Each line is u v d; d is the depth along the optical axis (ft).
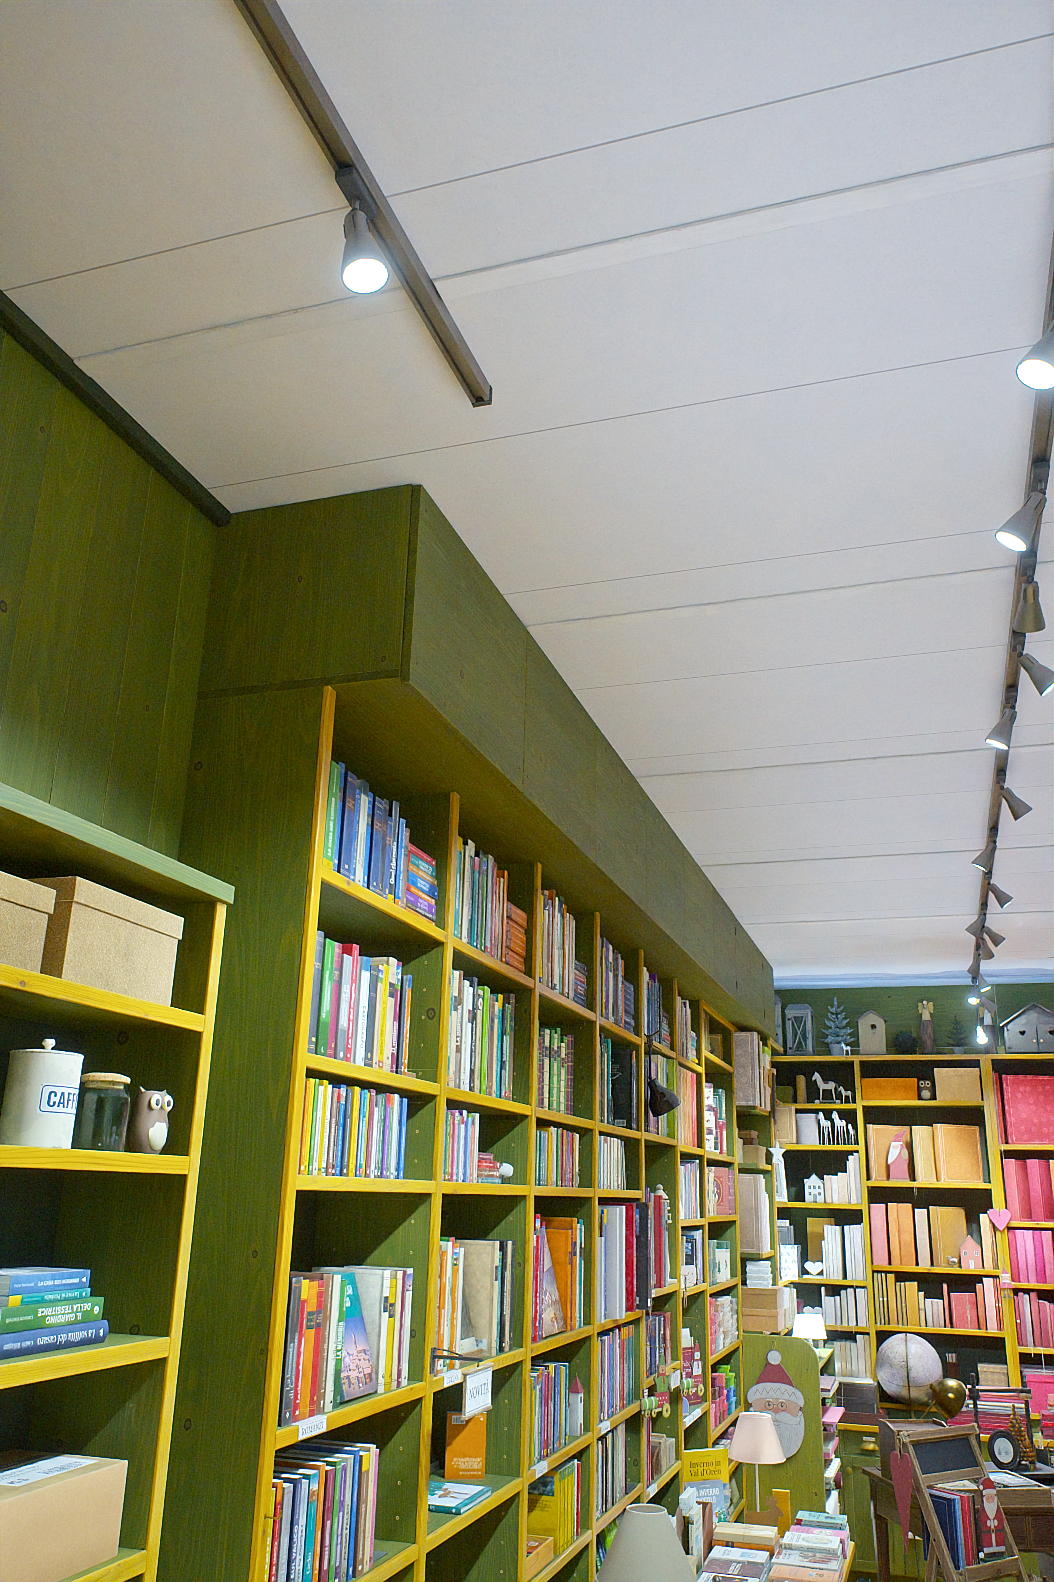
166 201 5.801
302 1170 7.083
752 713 11.724
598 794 11.909
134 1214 6.238
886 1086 24.813
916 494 8.035
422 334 6.656
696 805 14.513
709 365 6.843
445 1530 8.515
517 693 9.665
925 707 11.475
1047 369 5.922
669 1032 17.479
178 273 6.257
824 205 5.688
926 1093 24.660
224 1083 7.120
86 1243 6.272
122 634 7.347
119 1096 6.478
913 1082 24.664
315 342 6.741
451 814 9.695
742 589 9.346
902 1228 23.914
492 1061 10.294
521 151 5.471
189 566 8.100
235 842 7.612
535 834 10.854
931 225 5.824
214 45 5.001
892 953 22.803
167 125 5.384
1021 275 6.122
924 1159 24.292
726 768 13.239
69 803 6.770
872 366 6.816
